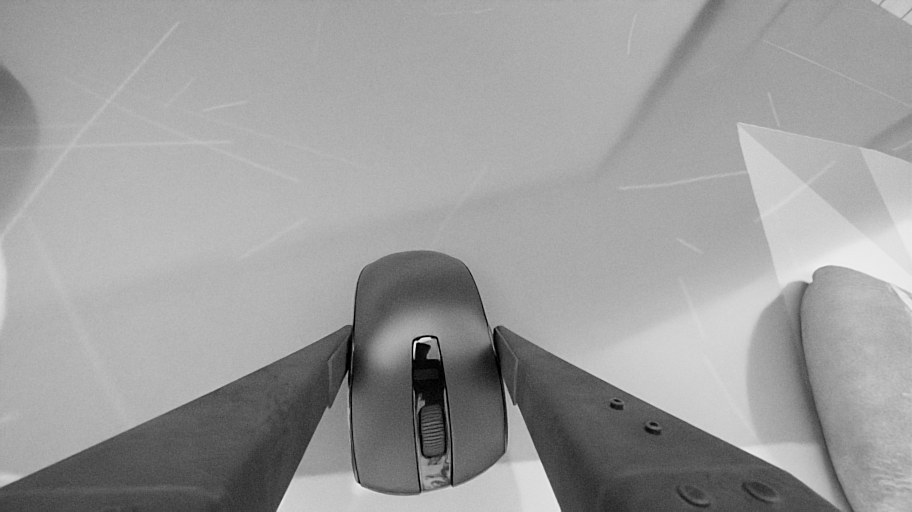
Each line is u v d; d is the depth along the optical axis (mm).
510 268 200
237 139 218
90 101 216
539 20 345
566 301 195
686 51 357
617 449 71
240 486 63
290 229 192
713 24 397
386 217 205
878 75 393
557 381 103
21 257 165
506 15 340
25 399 139
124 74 231
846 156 305
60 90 217
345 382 158
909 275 244
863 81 380
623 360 182
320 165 217
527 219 220
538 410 99
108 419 139
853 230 258
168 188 194
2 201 177
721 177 267
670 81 324
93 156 197
